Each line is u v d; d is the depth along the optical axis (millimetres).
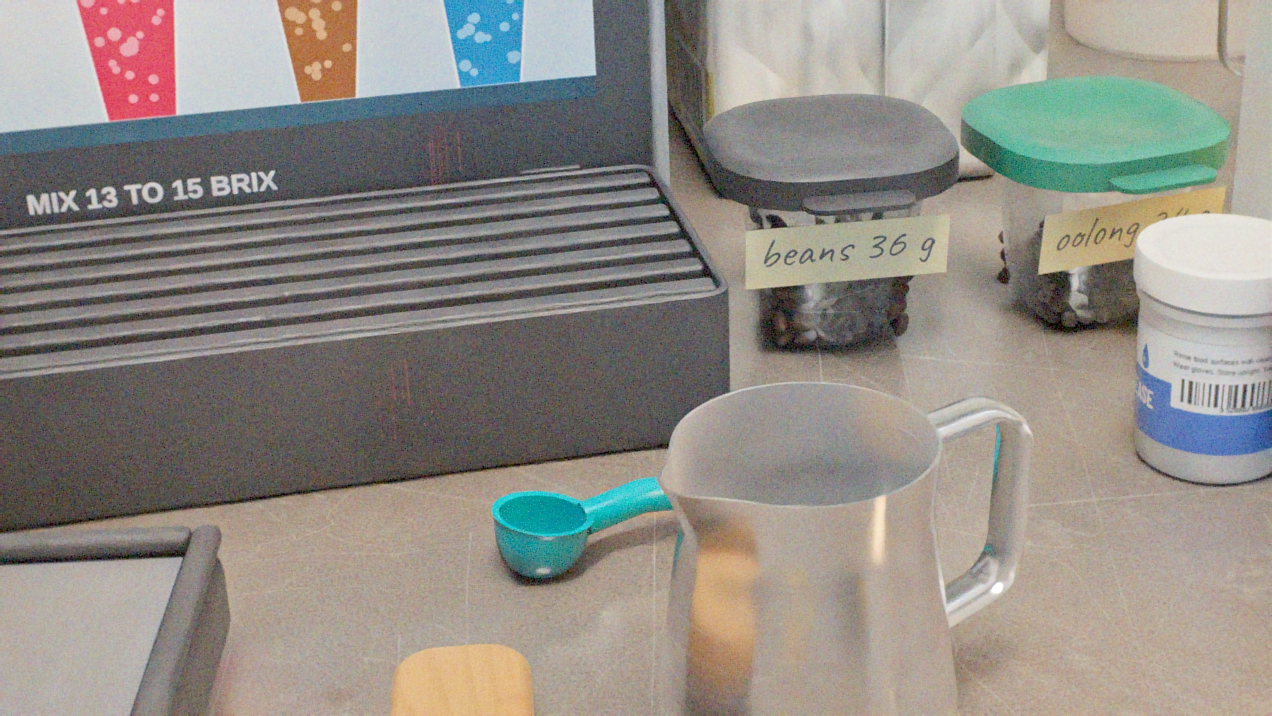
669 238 740
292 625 612
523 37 778
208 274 715
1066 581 620
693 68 925
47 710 504
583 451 699
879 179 723
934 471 496
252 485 677
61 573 563
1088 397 731
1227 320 641
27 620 541
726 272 844
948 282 828
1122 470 681
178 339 666
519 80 785
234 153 773
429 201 774
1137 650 585
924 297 815
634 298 687
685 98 958
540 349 679
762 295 784
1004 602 610
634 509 636
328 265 719
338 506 677
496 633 604
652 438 702
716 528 490
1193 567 625
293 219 764
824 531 482
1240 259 651
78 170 763
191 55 754
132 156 766
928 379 748
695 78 924
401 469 686
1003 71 911
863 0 883
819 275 751
